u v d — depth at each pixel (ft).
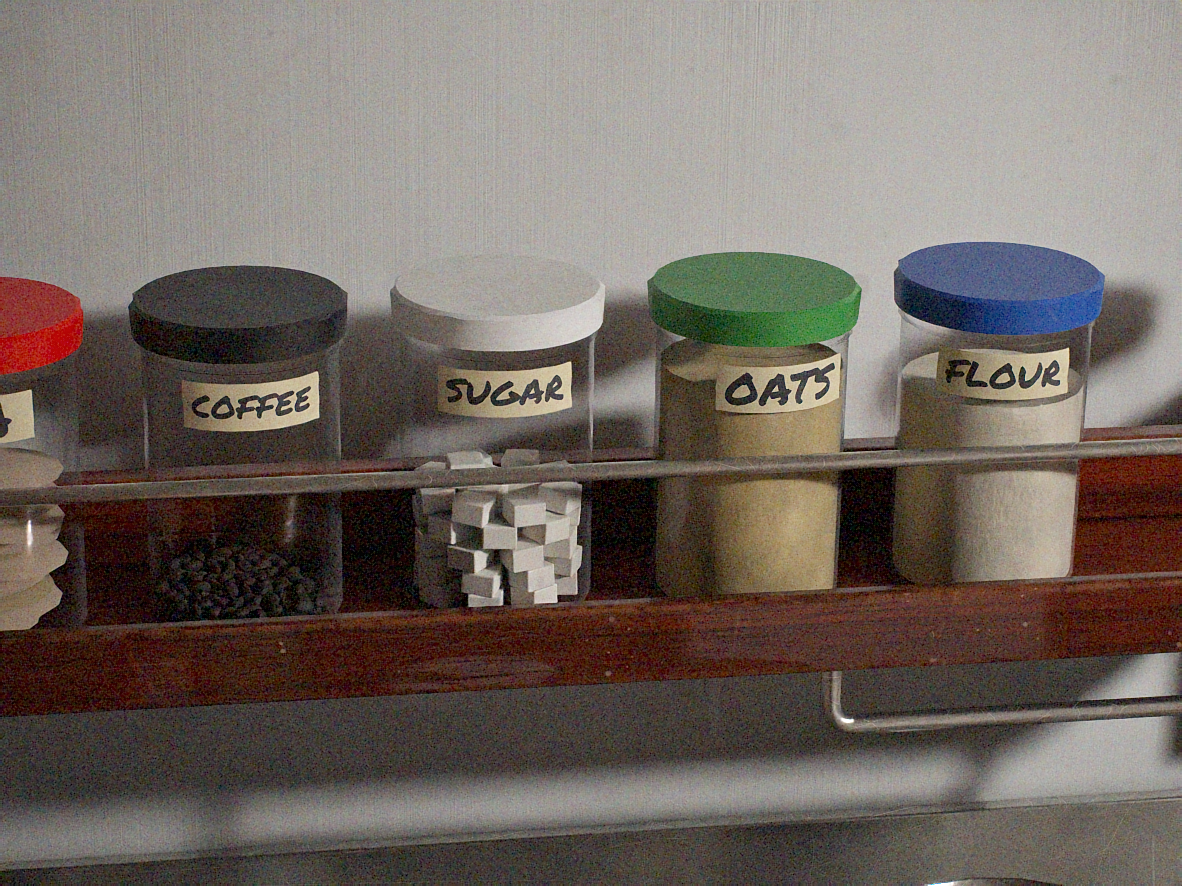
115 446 5.021
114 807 5.256
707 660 4.434
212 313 4.277
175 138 4.852
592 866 5.404
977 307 4.401
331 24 4.827
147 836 5.286
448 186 4.955
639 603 4.394
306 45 4.833
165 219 4.897
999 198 5.120
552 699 5.320
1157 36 5.063
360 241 4.964
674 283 4.448
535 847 5.371
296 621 4.315
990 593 4.472
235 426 4.272
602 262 5.045
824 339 4.367
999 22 5.009
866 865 5.496
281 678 4.333
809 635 4.447
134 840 5.285
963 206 5.115
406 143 4.917
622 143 4.977
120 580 4.625
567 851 5.385
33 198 4.849
